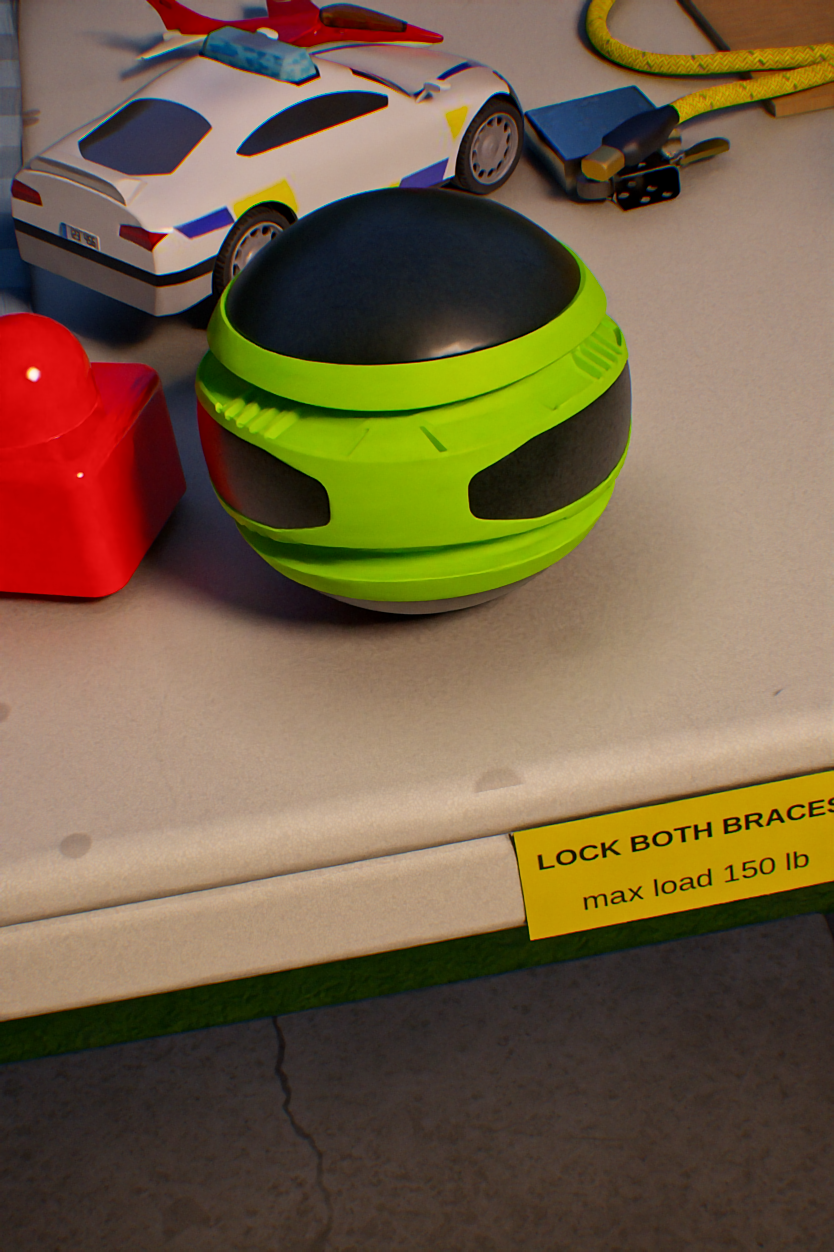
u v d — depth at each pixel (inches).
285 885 17.58
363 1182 51.21
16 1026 60.71
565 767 17.33
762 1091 51.61
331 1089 53.61
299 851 17.34
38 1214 51.74
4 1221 51.70
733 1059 52.51
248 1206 51.11
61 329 19.32
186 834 17.33
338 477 16.94
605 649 18.33
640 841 17.68
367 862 17.58
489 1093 52.81
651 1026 53.73
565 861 17.71
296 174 22.59
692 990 54.45
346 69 23.37
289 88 22.75
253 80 22.83
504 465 16.96
